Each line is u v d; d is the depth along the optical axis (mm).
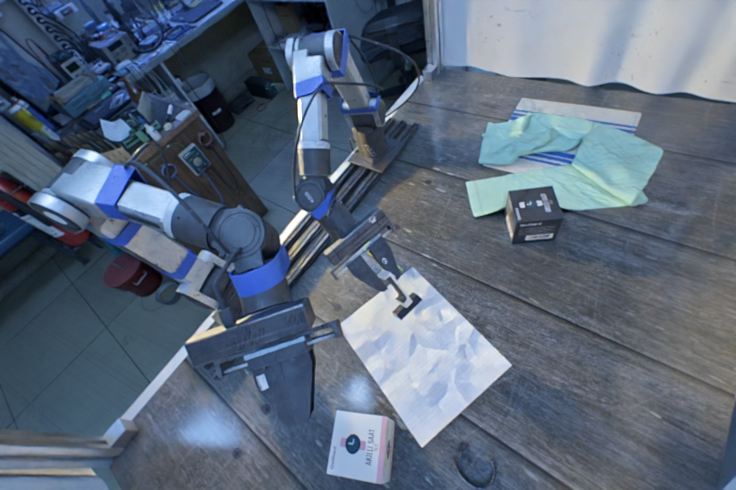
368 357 655
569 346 578
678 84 813
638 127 798
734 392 491
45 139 1484
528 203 667
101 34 2059
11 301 2279
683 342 541
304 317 306
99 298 2080
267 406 652
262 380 363
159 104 1652
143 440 677
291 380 360
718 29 706
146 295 1968
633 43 817
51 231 1334
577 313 604
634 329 568
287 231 902
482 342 617
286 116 2706
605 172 743
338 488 548
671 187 693
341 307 731
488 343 614
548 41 906
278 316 306
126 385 1682
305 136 579
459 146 913
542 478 492
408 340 653
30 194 1250
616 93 876
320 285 776
